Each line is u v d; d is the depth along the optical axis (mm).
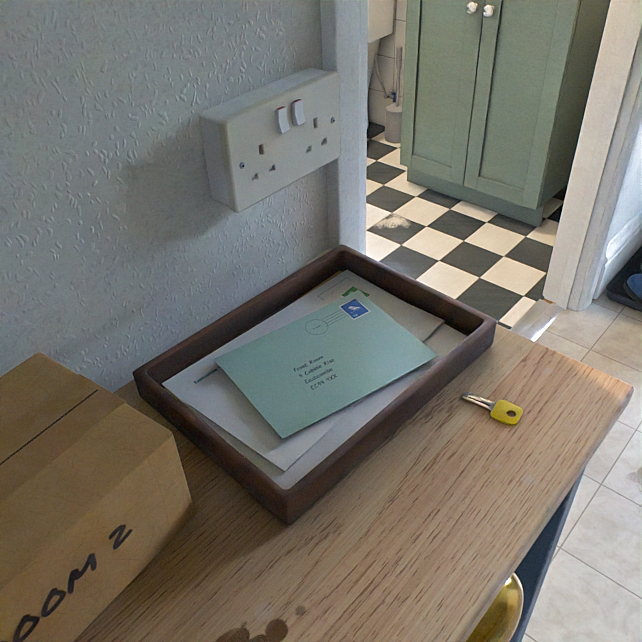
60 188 473
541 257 2068
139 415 415
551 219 2242
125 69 474
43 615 362
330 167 697
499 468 483
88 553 376
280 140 578
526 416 521
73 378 443
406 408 506
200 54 518
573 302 1850
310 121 598
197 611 407
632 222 1908
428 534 443
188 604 411
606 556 1276
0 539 349
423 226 2238
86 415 416
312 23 598
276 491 439
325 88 595
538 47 1846
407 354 560
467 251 2110
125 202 521
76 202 488
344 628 396
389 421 493
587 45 1876
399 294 636
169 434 402
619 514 1347
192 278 615
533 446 497
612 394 536
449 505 460
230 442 499
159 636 396
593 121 1549
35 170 453
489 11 1848
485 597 408
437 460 490
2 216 448
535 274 1999
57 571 359
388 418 490
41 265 487
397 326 589
